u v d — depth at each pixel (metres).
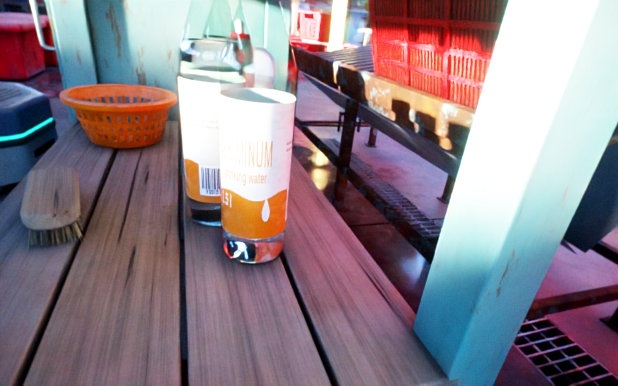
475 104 0.614
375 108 0.935
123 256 0.449
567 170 0.256
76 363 0.313
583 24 0.207
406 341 0.373
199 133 0.462
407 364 0.347
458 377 0.342
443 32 0.634
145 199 0.583
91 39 0.874
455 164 0.770
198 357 0.330
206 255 0.468
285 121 0.389
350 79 1.006
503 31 0.258
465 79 0.617
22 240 0.457
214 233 0.516
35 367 0.305
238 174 0.401
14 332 0.334
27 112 1.086
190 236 0.503
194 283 0.418
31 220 0.427
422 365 0.348
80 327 0.347
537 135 0.238
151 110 0.746
